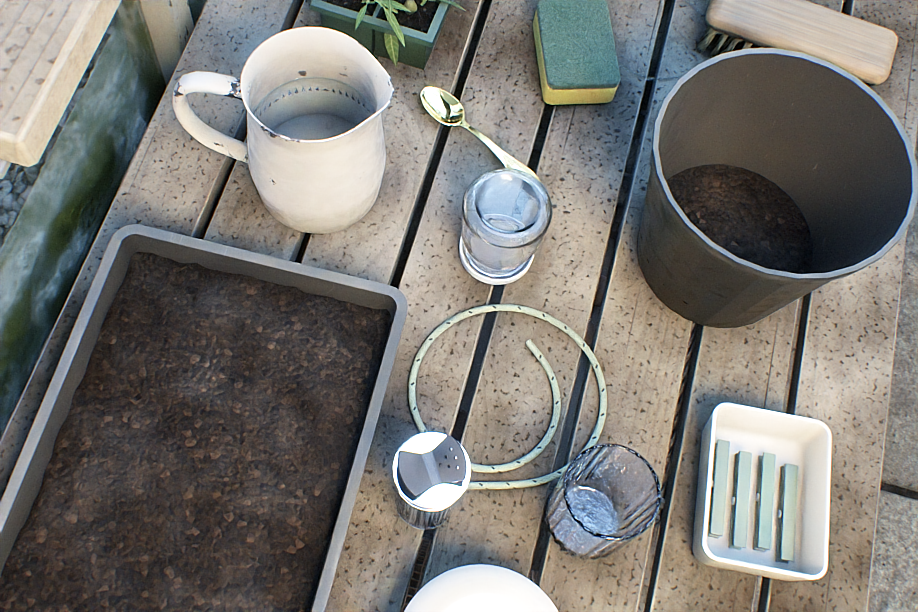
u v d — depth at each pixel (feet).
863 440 2.689
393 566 2.485
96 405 2.478
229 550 2.367
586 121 3.029
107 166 3.270
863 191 2.567
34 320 3.057
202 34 3.066
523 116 3.022
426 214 2.873
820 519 2.472
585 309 2.788
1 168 0.997
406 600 4.040
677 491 2.603
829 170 2.671
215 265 2.632
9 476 2.512
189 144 2.914
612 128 3.025
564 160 2.971
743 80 2.575
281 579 2.344
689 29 3.188
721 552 2.536
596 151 2.990
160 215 2.819
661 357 2.746
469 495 2.566
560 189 2.932
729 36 3.172
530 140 2.991
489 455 2.610
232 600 2.316
